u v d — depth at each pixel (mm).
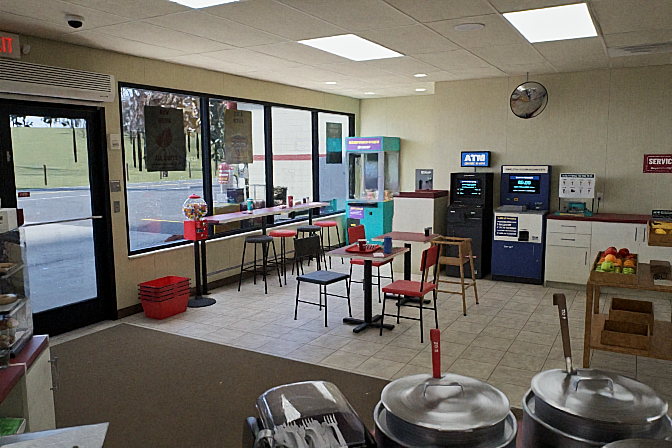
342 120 16597
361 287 6685
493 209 7389
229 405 3526
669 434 1002
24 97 4425
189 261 6279
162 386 3826
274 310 5717
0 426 1936
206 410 3459
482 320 5315
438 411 1019
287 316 5500
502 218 6829
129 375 4022
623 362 4216
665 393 3665
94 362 4284
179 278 5758
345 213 9504
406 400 1069
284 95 7751
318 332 4993
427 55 5588
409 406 1045
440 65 6219
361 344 4667
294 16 3985
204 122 6453
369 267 5076
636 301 4324
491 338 4793
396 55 5558
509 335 4868
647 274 3908
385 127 9605
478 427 959
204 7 3704
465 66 6303
